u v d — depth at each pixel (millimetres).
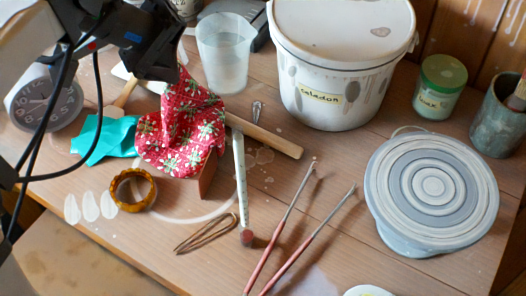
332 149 847
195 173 811
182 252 740
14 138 862
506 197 791
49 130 859
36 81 770
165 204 787
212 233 758
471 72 912
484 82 911
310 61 719
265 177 816
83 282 772
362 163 831
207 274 720
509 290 1365
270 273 721
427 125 877
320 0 783
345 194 797
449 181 681
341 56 710
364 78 751
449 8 839
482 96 917
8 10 453
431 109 860
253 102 901
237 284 712
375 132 868
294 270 724
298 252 724
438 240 630
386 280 713
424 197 666
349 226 764
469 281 709
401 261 731
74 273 781
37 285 767
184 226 765
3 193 1277
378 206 659
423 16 881
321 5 775
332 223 768
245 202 637
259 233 758
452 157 704
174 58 696
